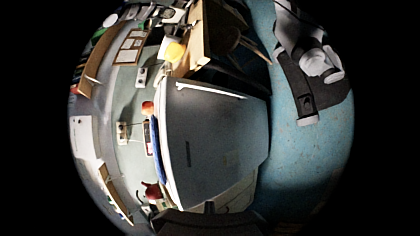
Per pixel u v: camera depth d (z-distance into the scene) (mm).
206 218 55
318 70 132
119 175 423
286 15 69
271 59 680
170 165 247
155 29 508
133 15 105
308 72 168
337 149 185
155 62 710
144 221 379
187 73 329
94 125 304
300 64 153
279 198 555
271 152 735
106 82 410
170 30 561
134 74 590
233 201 528
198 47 262
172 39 356
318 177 290
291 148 584
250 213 57
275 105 714
